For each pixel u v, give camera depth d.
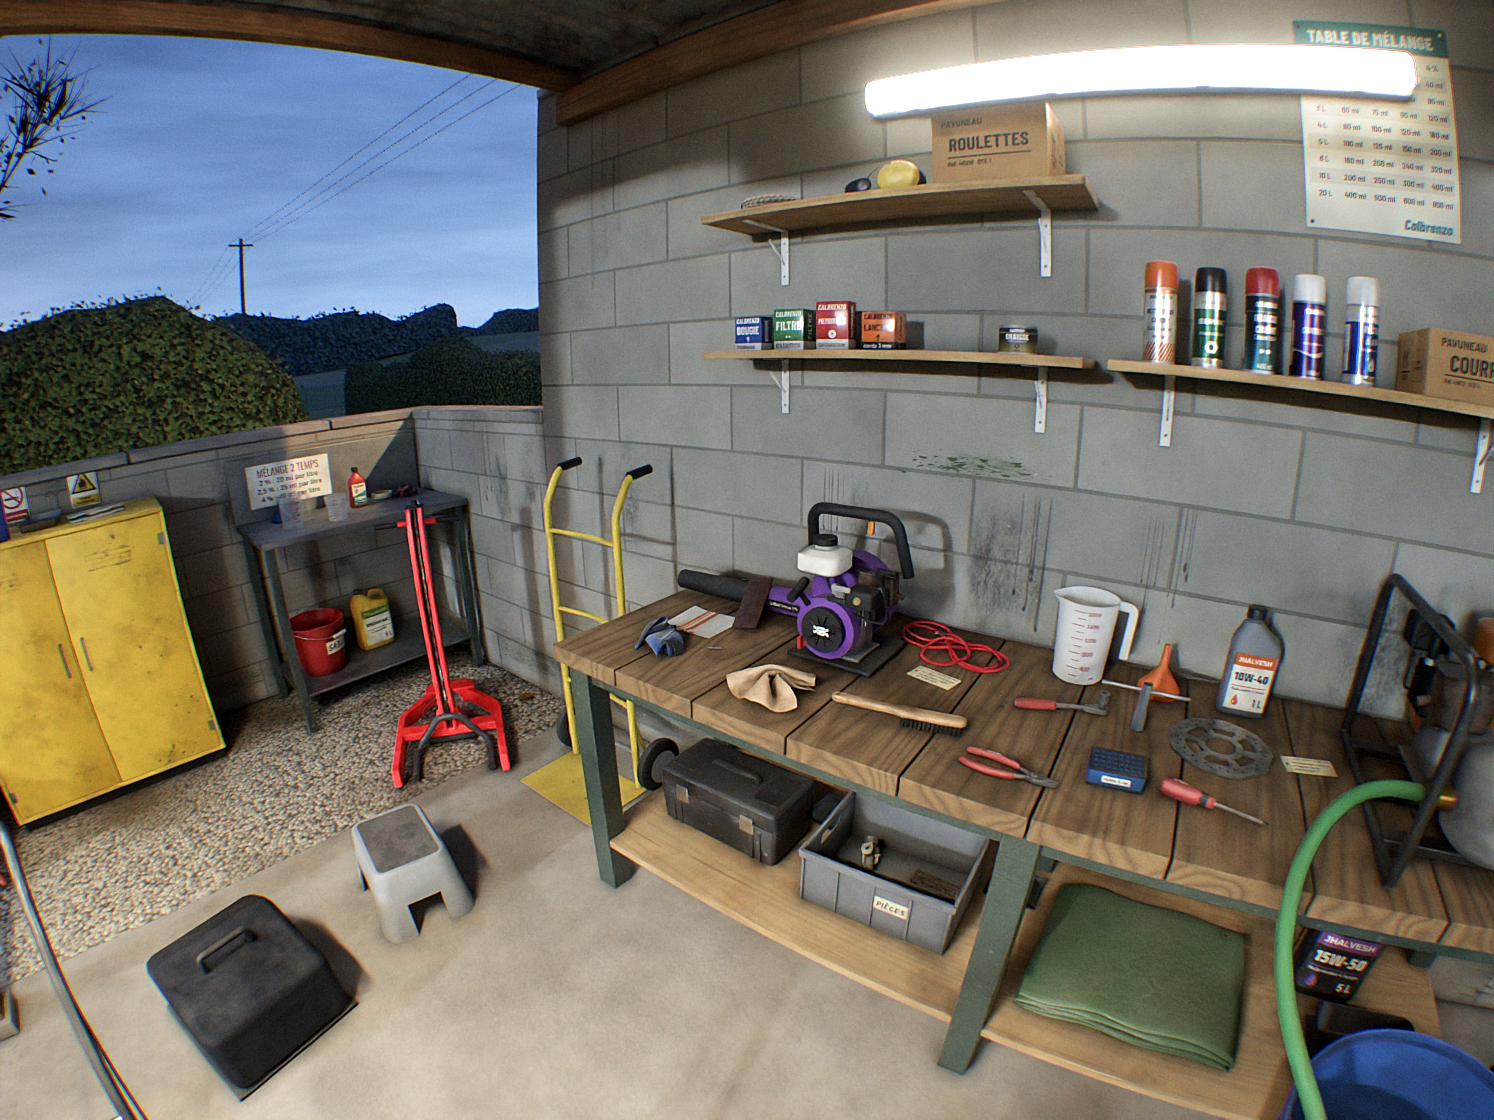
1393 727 0.989
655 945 1.563
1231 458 1.172
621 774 2.339
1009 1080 1.111
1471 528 0.863
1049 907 1.401
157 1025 1.021
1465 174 0.714
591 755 1.647
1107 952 1.174
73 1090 0.756
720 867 1.622
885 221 1.519
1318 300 0.902
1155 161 1.110
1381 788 0.696
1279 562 1.145
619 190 2.010
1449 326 0.821
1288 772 0.927
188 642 2.038
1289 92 0.885
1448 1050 0.517
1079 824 0.892
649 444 2.179
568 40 1.716
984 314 1.434
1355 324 0.846
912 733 1.183
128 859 1.540
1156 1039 0.946
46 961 0.498
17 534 1.550
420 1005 1.294
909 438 1.626
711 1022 1.327
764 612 1.787
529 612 2.874
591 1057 1.214
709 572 2.144
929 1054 1.208
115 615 1.788
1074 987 1.102
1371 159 0.832
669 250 1.944
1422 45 0.679
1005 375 1.441
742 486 1.983
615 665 1.476
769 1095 1.132
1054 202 1.206
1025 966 1.236
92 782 1.711
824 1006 1.367
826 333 1.537
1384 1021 0.785
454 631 3.174
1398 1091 0.562
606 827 1.701
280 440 2.632
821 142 1.560
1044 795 0.972
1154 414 1.255
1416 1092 0.536
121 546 1.789
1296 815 0.817
